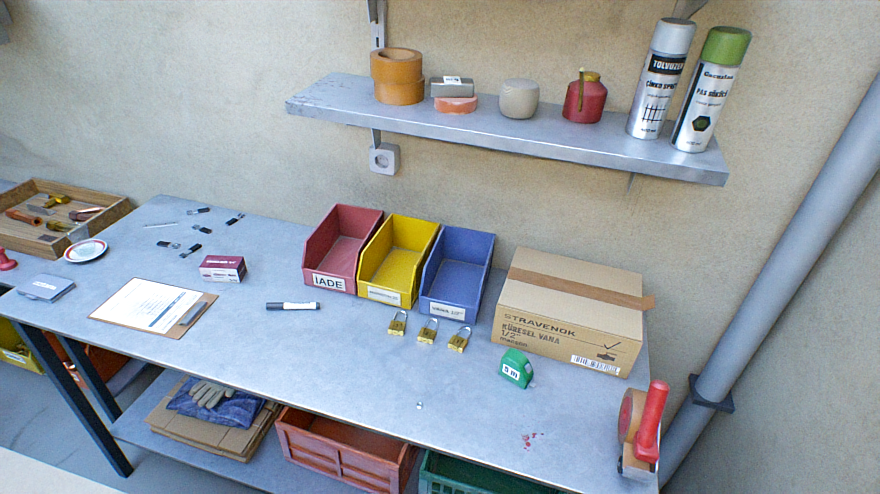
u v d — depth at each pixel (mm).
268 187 1480
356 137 1283
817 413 956
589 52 997
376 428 960
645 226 1184
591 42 985
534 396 1037
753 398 1218
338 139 1303
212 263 1272
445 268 1362
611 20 952
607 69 1005
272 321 1181
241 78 1283
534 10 982
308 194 1448
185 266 1334
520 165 1189
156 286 1257
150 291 1241
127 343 1106
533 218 1265
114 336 1121
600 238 1240
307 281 1280
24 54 1462
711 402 1317
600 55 994
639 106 886
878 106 834
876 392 815
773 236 1104
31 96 1557
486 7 1005
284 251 1407
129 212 1684
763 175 1035
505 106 951
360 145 1293
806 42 880
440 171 1266
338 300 1250
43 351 1295
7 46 1464
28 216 1605
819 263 1059
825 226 962
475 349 1136
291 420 1492
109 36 1331
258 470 1515
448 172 1261
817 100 927
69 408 1904
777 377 1128
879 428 791
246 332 1149
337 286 1262
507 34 1024
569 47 1002
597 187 1162
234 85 1302
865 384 844
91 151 1624
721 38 760
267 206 1528
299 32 1160
